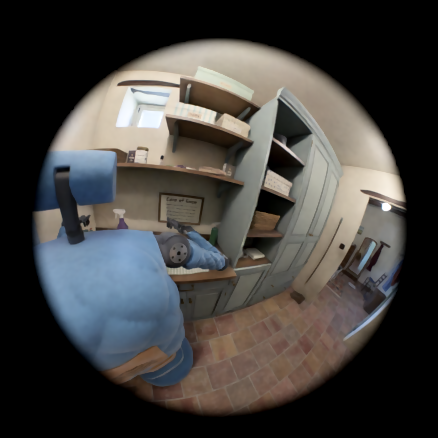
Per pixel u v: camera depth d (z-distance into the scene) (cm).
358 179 72.9
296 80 24.9
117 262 12.0
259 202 113.6
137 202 75.8
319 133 49.3
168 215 89.4
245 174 70.2
